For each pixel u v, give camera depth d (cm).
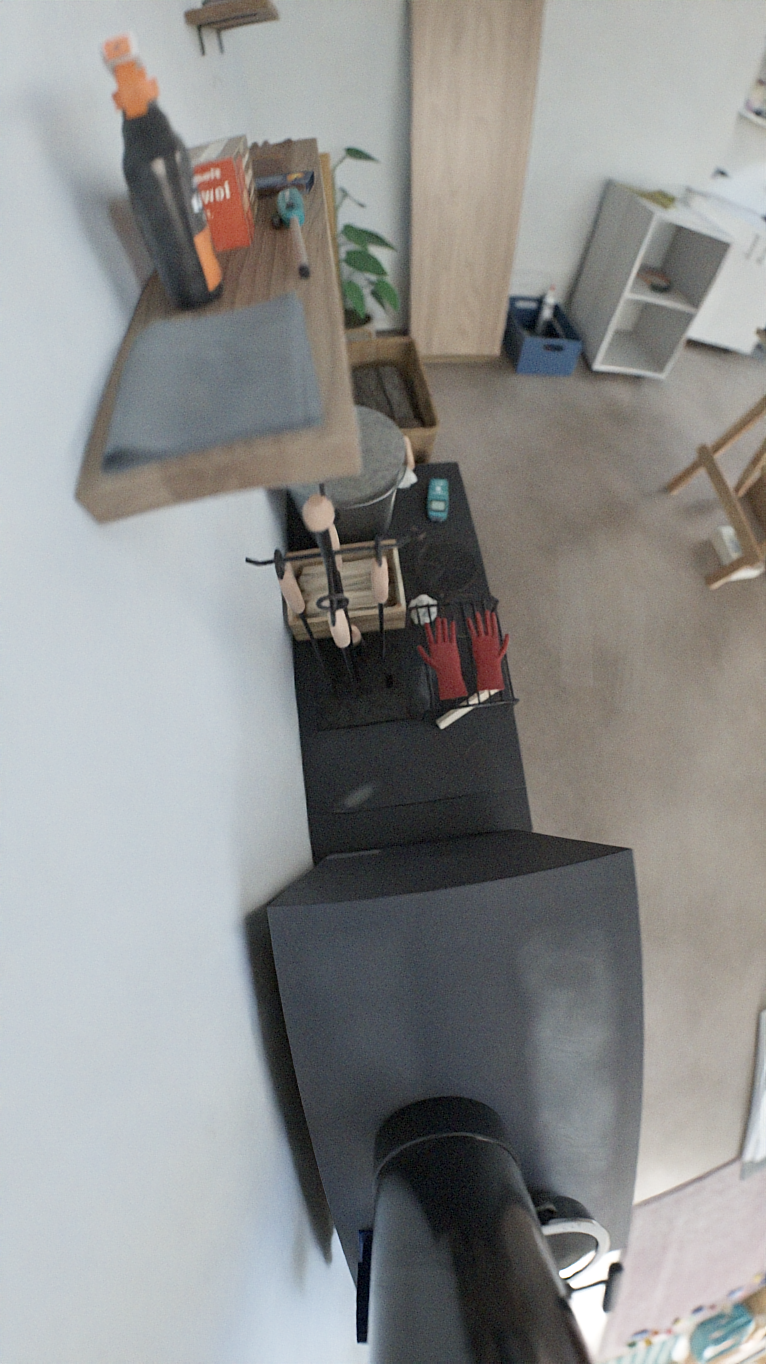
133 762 32.2
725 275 130.4
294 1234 30.8
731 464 160.3
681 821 124.3
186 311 30.6
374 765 107.2
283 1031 54.0
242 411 25.7
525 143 81.0
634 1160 35.5
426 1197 24.1
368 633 115.1
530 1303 11.0
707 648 138.2
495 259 127.7
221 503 62.7
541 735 131.6
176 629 43.8
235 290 31.2
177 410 26.0
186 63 23.5
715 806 125.0
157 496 27.7
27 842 18.9
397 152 93.7
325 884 58.4
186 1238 15.8
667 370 158.7
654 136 72.2
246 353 27.5
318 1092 40.2
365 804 105.0
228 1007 39.1
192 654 47.7
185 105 29.2
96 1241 9.5
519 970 44.0
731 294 140.4
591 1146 36.9
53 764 22.4
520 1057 41.2
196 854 41.0
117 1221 11.9
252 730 68.7
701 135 64.2
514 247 122.3
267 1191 30.6
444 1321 10.3
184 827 39.5
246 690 68.1
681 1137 93.5
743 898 116.8
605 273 127.2
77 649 26.3
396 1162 30.6
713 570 145.9
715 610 141.8
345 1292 34.2
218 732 53.2
